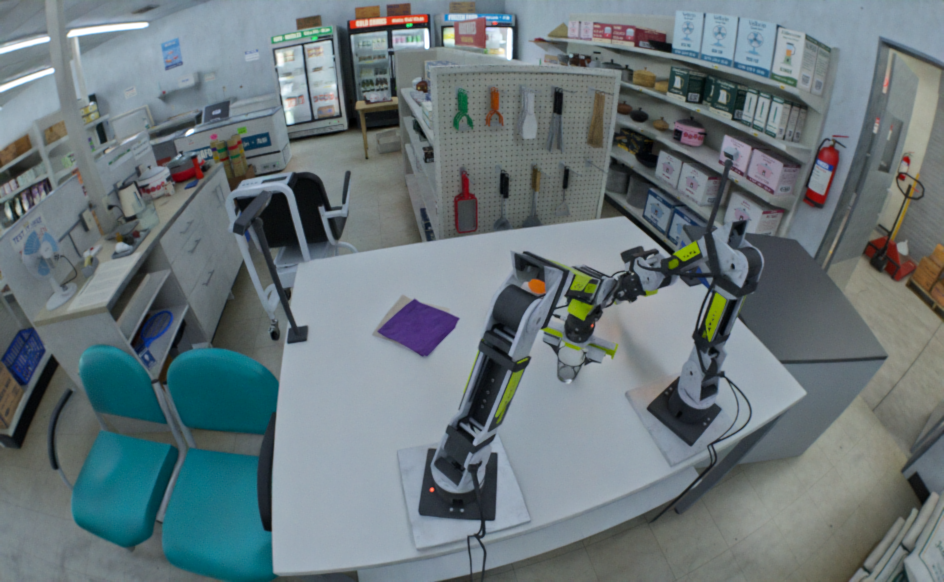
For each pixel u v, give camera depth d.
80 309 1.084
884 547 0.715
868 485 1.157
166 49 4.843
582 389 0.874
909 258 3.114
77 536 0.960
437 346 0.996
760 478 1.393
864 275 2.764
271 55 5.100
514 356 0.508
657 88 2.722
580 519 1.178
